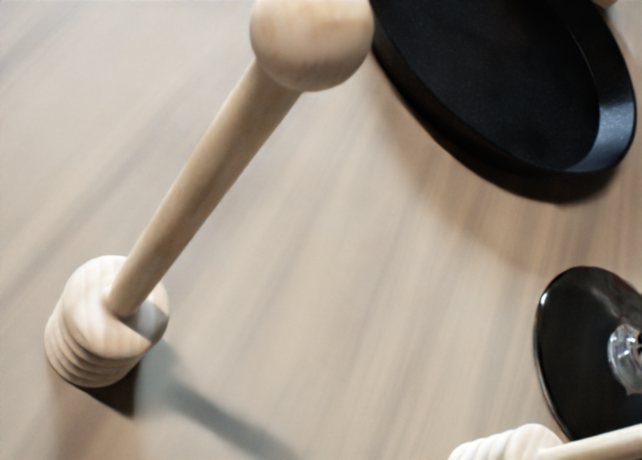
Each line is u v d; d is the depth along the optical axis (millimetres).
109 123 179
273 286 181
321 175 204
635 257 256
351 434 173
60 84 178
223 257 178
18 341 147
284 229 190
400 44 243
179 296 168
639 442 136
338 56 67
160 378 157
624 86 282
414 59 243
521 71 270
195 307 169
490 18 276
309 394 172
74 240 162
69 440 143
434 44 252
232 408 162
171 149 185
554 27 296
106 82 184
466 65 255
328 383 176
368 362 184
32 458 138
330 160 208
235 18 215
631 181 276
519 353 209
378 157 217
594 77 293
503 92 258
